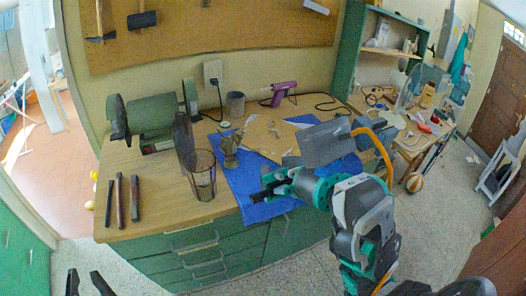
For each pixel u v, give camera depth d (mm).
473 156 2142
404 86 759
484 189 1449
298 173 300
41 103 1701
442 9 1116
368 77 1210
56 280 768
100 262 1026
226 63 822
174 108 632
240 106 843
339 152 240
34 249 700
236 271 993
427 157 2080
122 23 534
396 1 919
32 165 1536
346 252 249
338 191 231
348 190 217
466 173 1852
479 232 1156
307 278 1131
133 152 676
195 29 665
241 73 877
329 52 987
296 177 299
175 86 789
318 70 1032
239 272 1025
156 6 554
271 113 908
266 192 302
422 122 973
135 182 554
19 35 1949
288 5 735
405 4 955
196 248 658
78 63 541
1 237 397
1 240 386
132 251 534
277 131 795
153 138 665
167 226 488
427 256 1133
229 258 827
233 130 800
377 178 226
